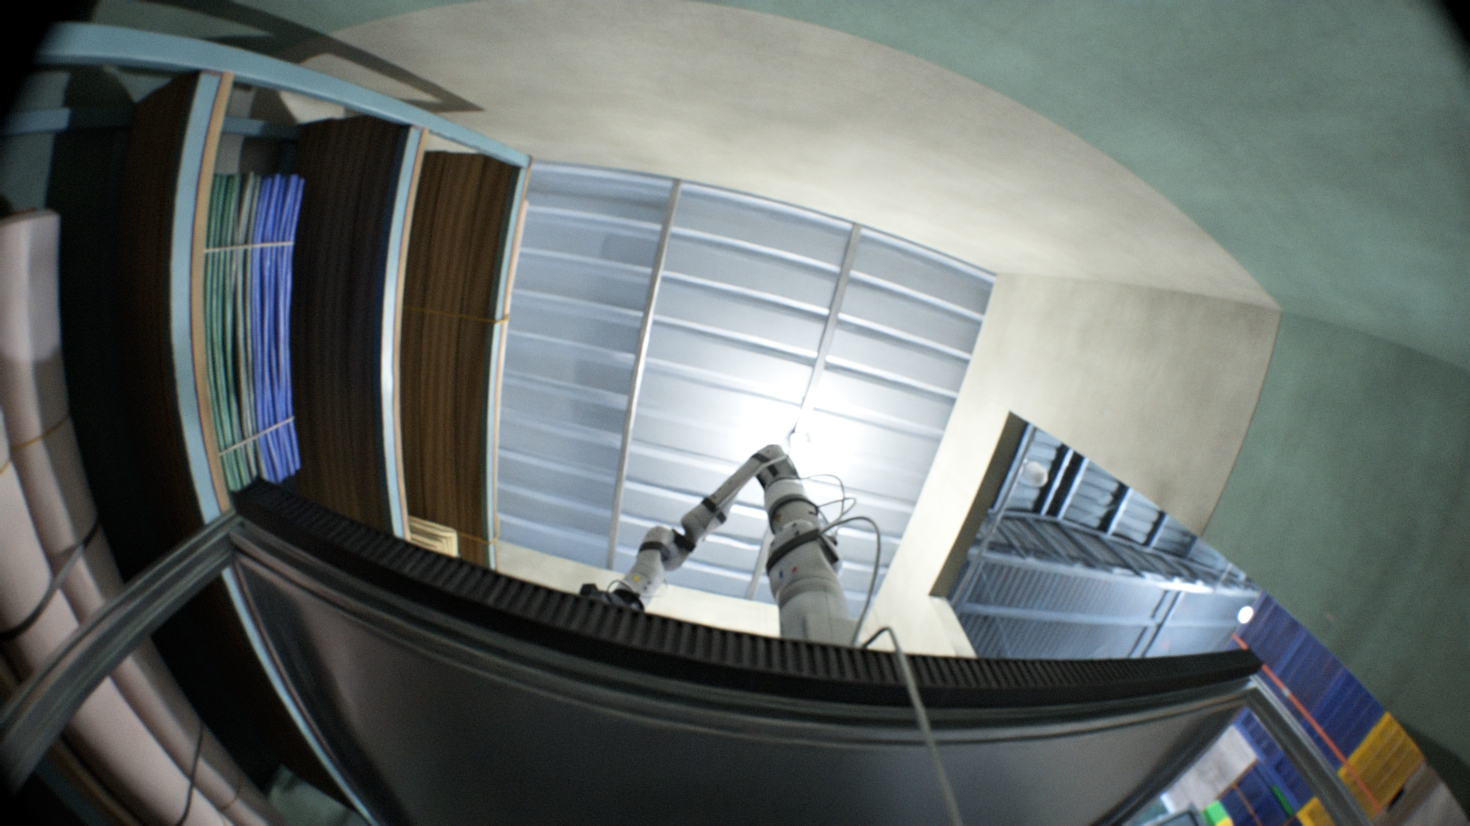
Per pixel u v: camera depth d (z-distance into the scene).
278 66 0.245
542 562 2.328
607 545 2.445
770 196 1.755
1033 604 4.824
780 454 1.065
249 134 0.423
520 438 2.207
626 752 0.416
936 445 2.239
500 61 0.618
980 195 0.925
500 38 0.517
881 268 1.935
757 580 2.462
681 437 2.213
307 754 0.636
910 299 2.006
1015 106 0.469
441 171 1.059
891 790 0.454
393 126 0.603
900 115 0.648
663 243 1.850
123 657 0.111
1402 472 0.236
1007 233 1.156
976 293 1.964
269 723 0.605
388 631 0.315
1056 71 0.345
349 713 0.438
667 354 2.071
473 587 0.331
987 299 1.972
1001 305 1.818
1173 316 0.878
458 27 0.454
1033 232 1.035
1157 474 0.891
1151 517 5.483
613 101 0.862
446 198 1.092
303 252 0.676
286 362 0.513
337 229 0.669
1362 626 0.267
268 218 0.378
